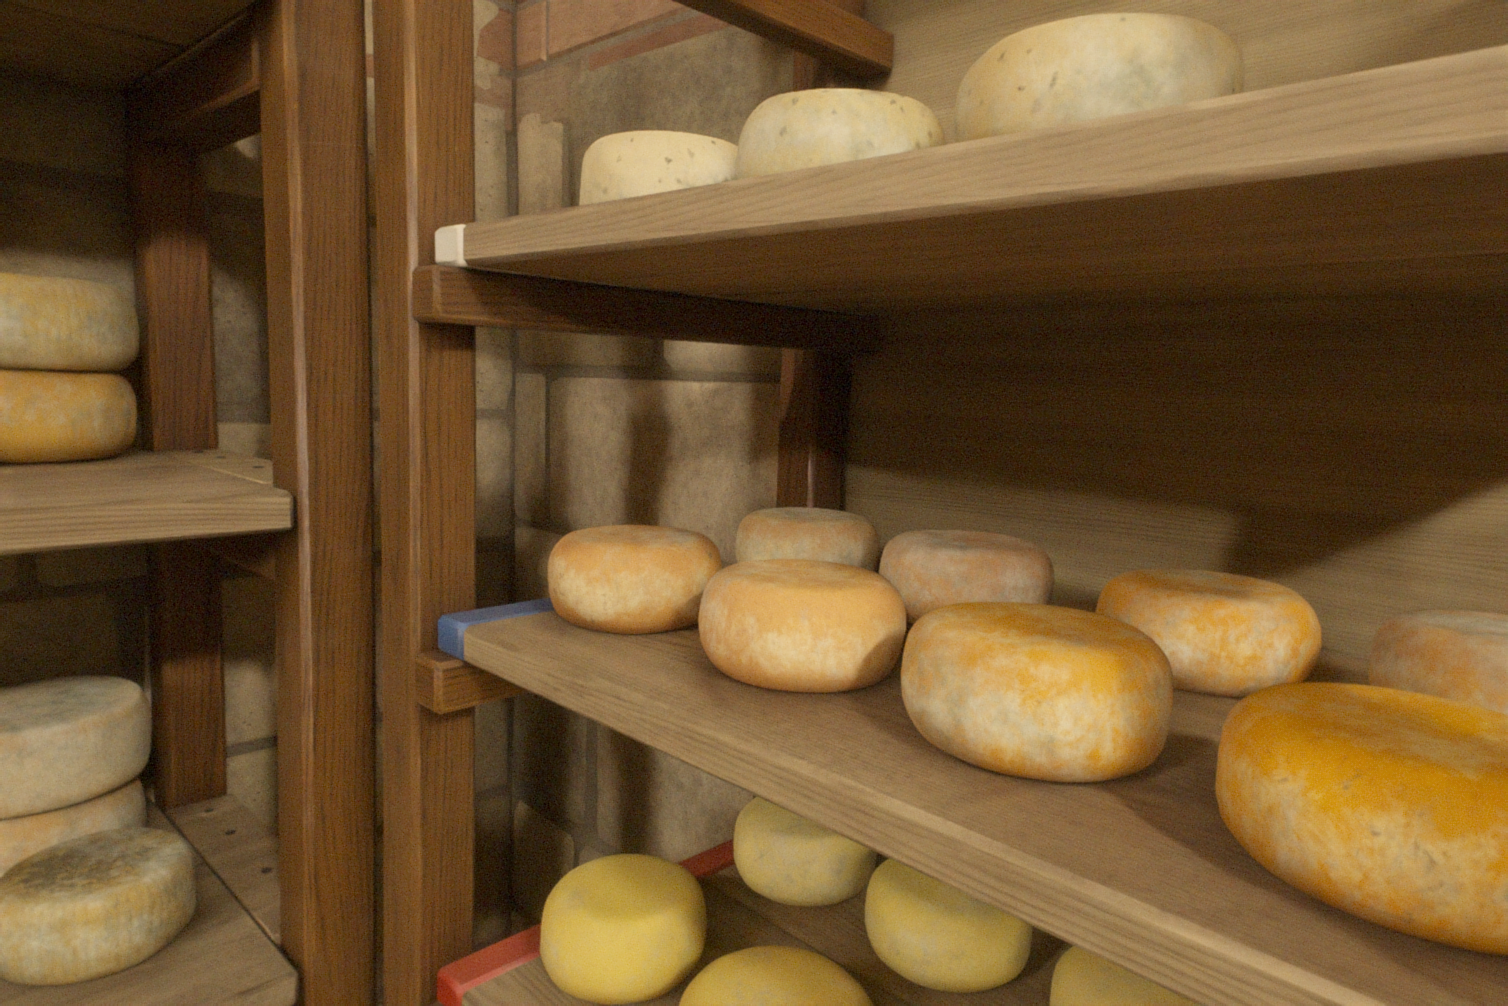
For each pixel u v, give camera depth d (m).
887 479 0.795
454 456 0.566
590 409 1.086
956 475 0.748
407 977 0.590
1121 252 0.376
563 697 0.473
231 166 0.950
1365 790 0.261
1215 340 0.609
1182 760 0.382
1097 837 0.314
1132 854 0.303
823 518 0.668
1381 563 0.554
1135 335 0.644
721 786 0.971
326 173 0.637
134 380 0.913
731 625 0.444
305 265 0.634
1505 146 0.210
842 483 0.836
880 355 0.792
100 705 0.797
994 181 0.291
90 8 0.655
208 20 0.665
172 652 0.907
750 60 0.880
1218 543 0.615
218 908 0.758
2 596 0.864
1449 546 0.532
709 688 0.446
